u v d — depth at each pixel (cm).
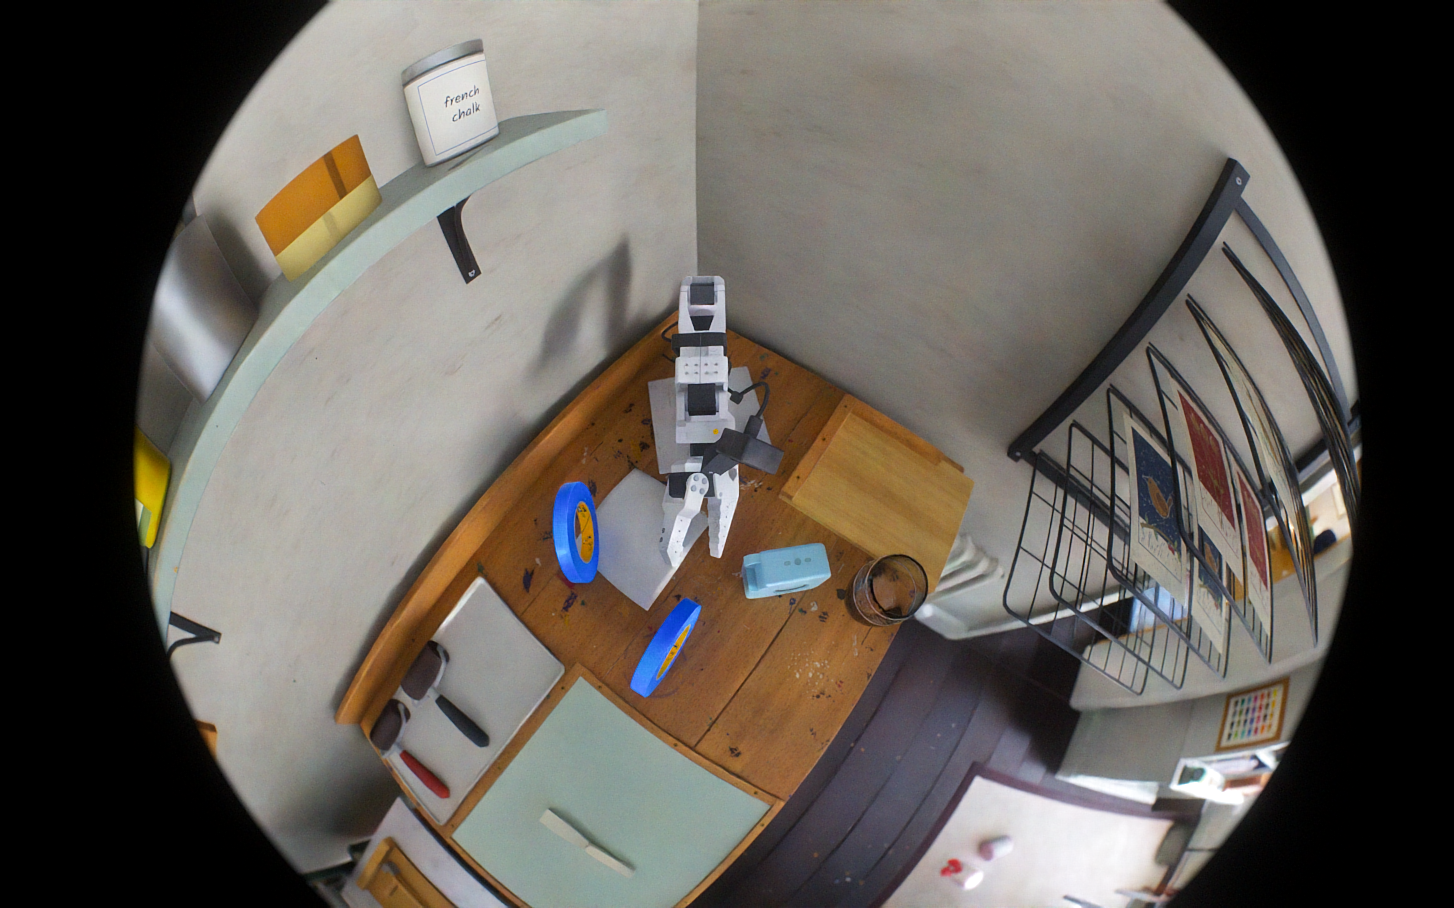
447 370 35.4
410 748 29.8
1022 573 74.8
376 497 31.7
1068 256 29.2
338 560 27.3
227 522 10.1
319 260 9.9
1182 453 29.9
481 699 37.4
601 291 52.1
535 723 37.0
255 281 8.5
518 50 17.0
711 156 47.6
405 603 37.3
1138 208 18.5
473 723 33.8
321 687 23.7
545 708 38.4
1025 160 24.7
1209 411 21.6
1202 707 37.9
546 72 21.5
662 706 41.3
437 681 34.1
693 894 25.8
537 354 48.0
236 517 11.4
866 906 65.5
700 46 31.6
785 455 60.6
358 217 11.1
